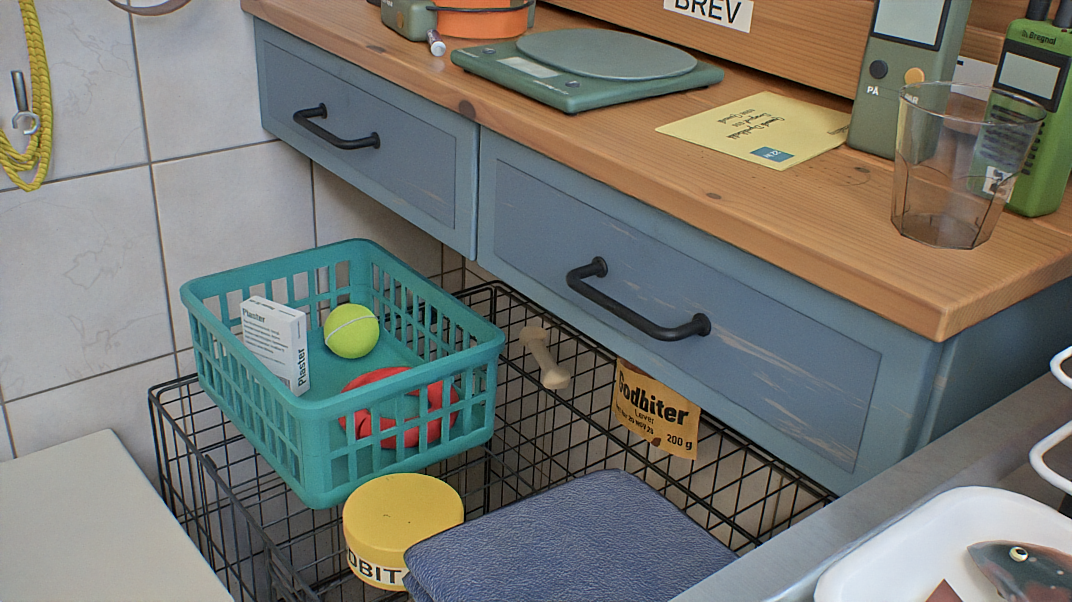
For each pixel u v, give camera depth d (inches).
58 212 45.63
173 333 51.75
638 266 30.49
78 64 43.66
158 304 50.50
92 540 43.38
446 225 38.54
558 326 53.41
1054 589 16.09
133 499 45.82
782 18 35.45
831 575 16.31
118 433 51.96
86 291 47.90
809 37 34.79
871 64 29.70
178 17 45.53
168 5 43.25
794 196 27.58
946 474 20.25
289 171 52.14
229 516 58.62
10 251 44.99
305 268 47.52
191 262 50.71
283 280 54.53
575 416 57.15
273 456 40.43
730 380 28.69
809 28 34.70
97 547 43.03
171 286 50.55
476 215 37.06
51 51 42.78
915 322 22.96
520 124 32.52
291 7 43.86
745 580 17.34
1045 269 24.80
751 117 33.17
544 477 61.36
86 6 42.94
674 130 31.61
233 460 57.20
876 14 29.18
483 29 39.71
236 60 48.01
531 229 34.25
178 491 55.69
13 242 44.92
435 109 37.05
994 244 25.43
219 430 55.80
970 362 24.59
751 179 28.54
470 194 36.70
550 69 34.63
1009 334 25.44
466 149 36.15
